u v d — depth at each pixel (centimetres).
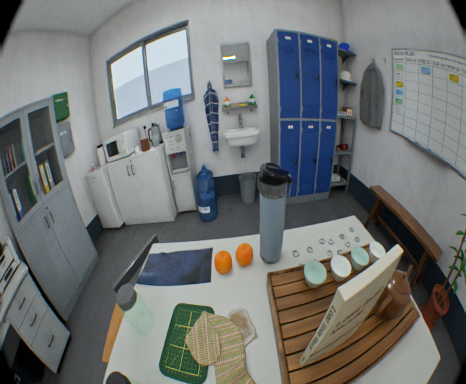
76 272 107.0
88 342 71.2
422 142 69.2
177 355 28.7
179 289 44.2
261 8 147.4
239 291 42.8
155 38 161.2
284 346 25.9
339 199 206.3
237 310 38.3
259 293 41.5
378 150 140.8
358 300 13.2
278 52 137.9
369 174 163.8
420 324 15.6
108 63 158.4
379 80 108.5
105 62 153.7
